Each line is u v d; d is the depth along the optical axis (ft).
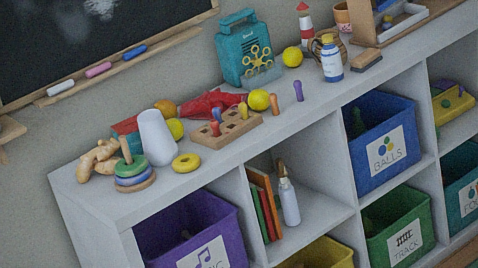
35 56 7.793
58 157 8.230
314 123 8.685
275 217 8.481
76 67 8.059
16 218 8.132
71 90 7.912
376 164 8.907
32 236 8.279
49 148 8.151
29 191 8.141
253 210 7.985
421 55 8.764
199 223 8.796
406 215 9.373
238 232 8.050
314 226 8.663
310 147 8.941
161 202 7.352
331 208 8.873
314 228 8.633
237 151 7.707
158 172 7.682
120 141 7.421
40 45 7.795
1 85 7.674
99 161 7.772
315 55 8.678
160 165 7.753
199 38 8.820
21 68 7.744
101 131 8.432
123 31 8.250
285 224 8.801
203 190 8.411
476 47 9.776
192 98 8.957
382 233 9.192
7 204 8.042
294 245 8.458
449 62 10.232
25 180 8.089
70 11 7.881
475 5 9.395
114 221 7.130
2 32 7.555
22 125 7.454
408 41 8.951
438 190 9.510
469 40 9.815
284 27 9.423
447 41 8.941
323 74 8.698
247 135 7.926
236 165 7.725
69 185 7.823
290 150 9.285
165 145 7.676
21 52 7.706
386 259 9.370
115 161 7.782
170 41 8.424
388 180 9.094
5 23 7.551
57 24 7.839
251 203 7.949
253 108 8.224
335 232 9.291
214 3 8.746
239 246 8.099
